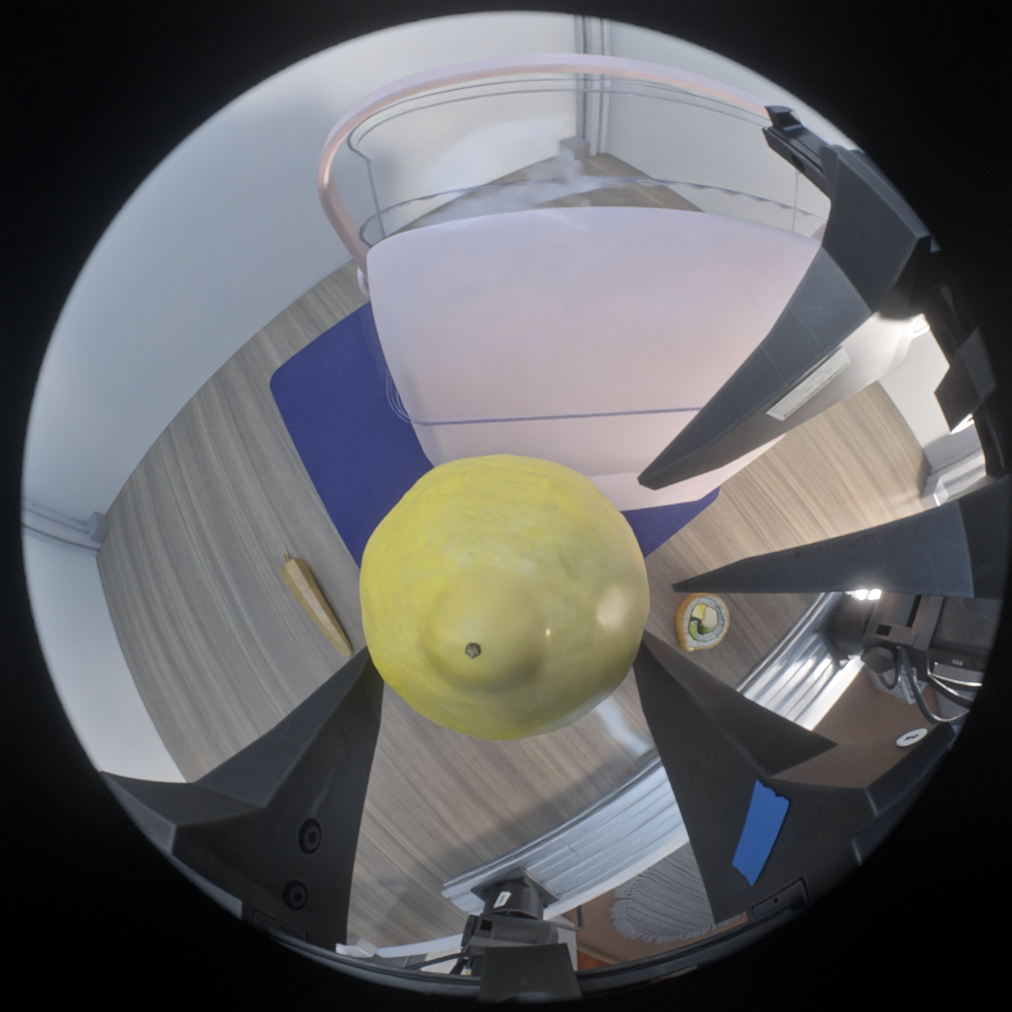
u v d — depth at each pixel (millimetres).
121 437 425
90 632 364
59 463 316
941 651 173
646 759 370
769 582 61
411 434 455
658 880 979
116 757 260
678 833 320
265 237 393
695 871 973
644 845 324
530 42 285
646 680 90
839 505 409
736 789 53
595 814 334
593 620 63
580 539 68
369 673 89
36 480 267
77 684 265
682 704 74
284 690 406
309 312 512
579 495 76
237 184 291
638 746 374
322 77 214
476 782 376
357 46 182
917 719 977
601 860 319
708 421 70
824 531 404
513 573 61
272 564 438
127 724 337
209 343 459
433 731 390
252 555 442
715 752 61
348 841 64
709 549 411
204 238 321
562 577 63
